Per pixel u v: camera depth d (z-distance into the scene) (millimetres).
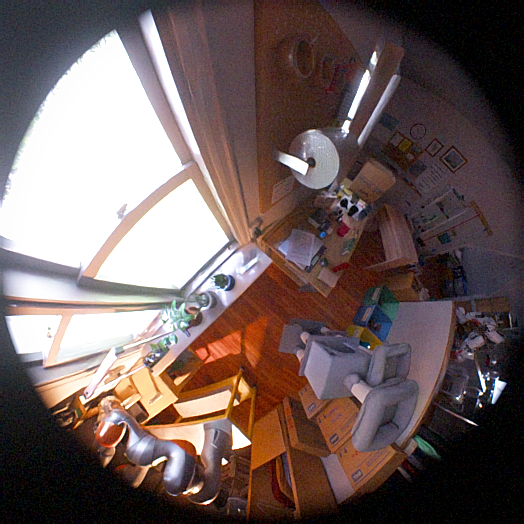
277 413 748
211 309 630
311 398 796
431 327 538
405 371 281
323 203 1065
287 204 901
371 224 1753
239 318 1372
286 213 1045
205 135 173
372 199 1118
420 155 738
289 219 1045
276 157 337
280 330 1337
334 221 1069
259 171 390
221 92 111
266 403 924
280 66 90
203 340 1225
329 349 581
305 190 985
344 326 1348
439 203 801
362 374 403
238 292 677
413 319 805
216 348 1202
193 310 584
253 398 787
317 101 237
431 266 1752
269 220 855
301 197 1044
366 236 1910
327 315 1411
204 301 562
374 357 387
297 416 659
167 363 461
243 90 134
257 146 298
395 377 307
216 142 201
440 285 1545
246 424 751
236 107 163
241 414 826
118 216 169
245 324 1348
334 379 408
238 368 1120
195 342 1201
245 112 186
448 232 897
